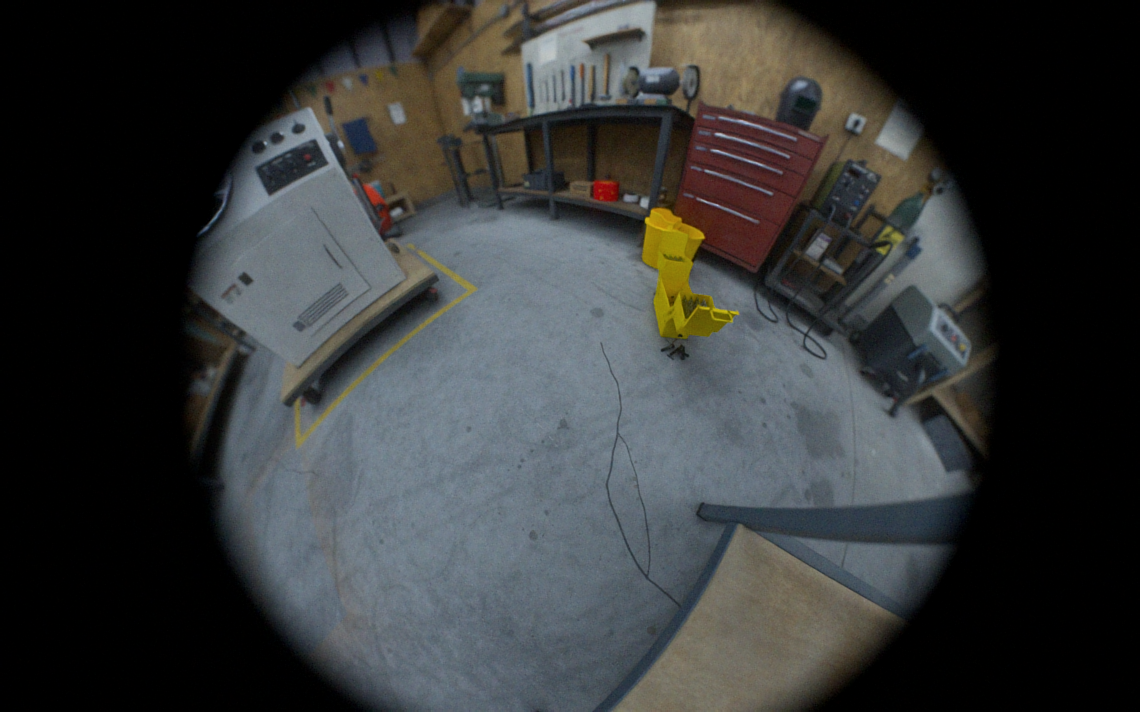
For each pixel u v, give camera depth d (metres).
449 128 1.945
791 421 0.625
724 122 0.571
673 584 0.378
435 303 0.990
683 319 0.611
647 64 0.606
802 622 0.159
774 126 0.456
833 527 0.136
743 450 0.579
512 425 0.633
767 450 0.572
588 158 1.456
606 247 1.311
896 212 0.347
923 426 0.507
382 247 0.677
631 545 0.445
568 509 0.501
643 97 0.666
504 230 1.546
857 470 0.474
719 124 0.592
